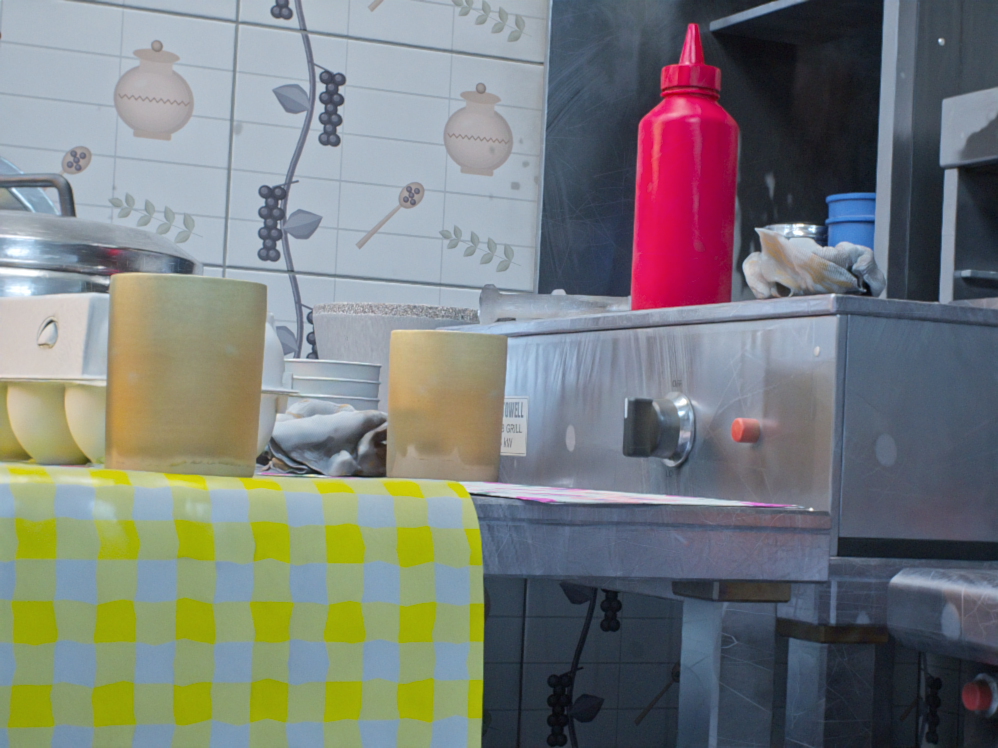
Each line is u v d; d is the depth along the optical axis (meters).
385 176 2.335
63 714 0.930
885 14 2.134
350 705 0.987
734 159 1.529
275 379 1.310
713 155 1.512
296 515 0.989
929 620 1.115
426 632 1.005
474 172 2.383
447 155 2.368
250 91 2.269
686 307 1.414
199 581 0.960
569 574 1.062
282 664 0.974
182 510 0.965
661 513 1.085
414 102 2.352
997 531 1.302
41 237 1.618
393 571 1.001
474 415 1.373
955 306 1.292
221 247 2.253
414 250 2.349
